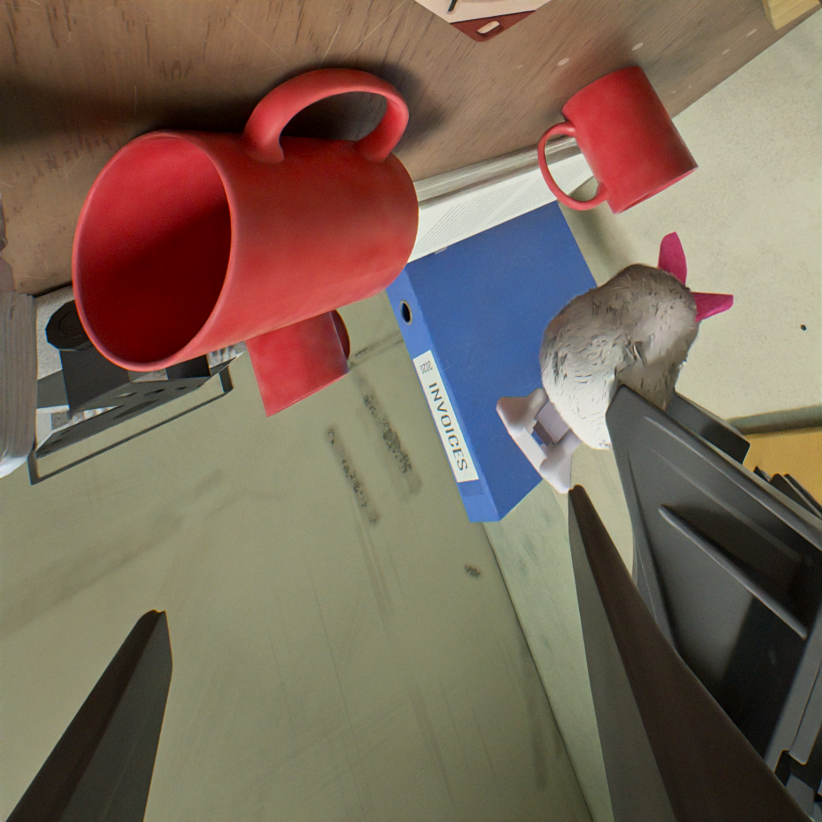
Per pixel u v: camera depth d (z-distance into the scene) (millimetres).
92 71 151
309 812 1097
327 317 567
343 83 202
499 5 185
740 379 818
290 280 187
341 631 1260
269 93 190
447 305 667
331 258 203
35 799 58
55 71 145
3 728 951
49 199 194
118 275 196
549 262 799
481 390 637
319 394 1475
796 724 138
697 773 60
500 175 455
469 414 614
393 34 212
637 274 212
